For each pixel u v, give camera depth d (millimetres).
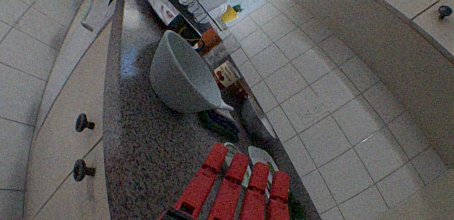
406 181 453
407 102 482
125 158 157
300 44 787
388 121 534
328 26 725
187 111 283
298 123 695
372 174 516
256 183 137
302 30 803
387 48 446
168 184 188
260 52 878
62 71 572
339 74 667
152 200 157
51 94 579
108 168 162
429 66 321
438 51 274
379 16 397
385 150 516
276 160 676
